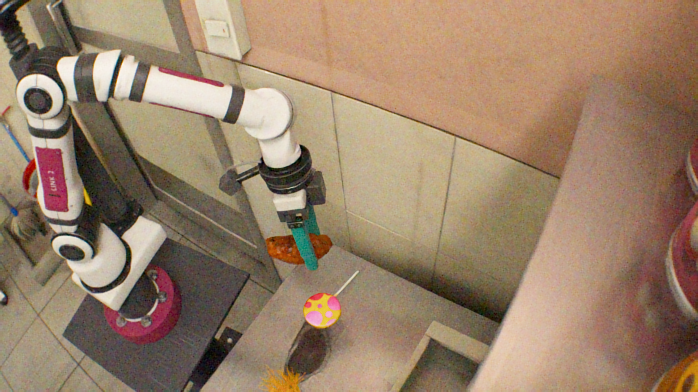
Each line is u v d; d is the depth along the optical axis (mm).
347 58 603
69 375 1564
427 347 696
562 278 228
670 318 203
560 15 389
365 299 844
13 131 1899
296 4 575
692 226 202
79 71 409
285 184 573
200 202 1785
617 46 373
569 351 202
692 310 200
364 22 540
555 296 222
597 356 198
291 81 706
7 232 1940
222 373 763
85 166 644
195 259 934
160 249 954
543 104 481
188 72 843
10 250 1991
